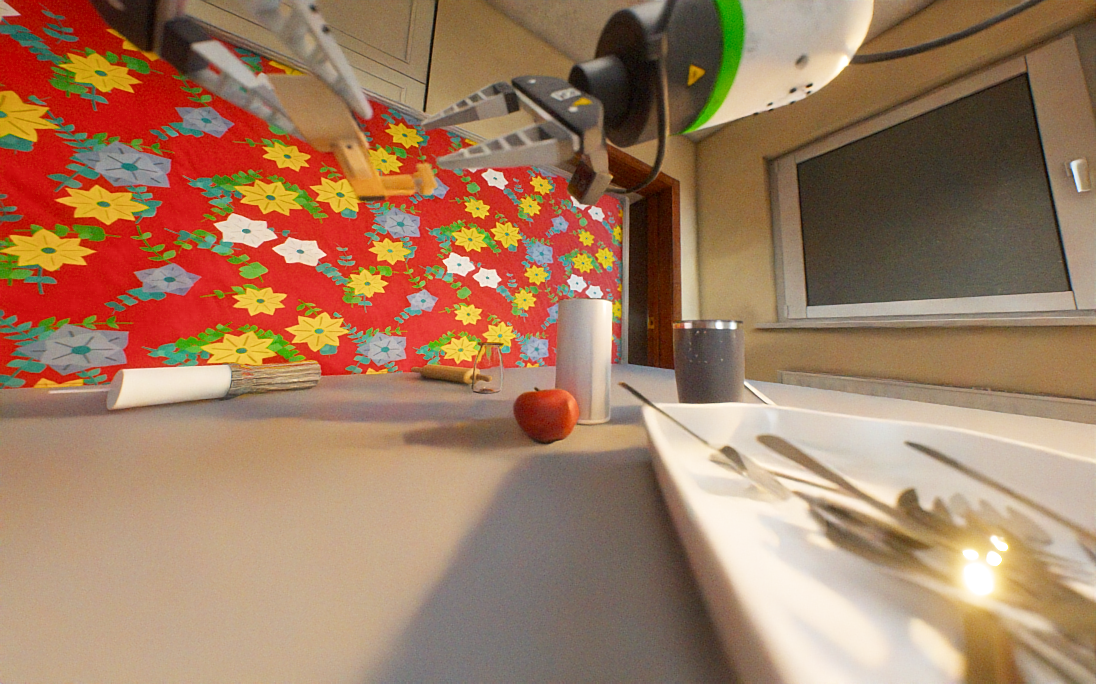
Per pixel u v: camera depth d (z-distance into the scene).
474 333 0.809
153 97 0.521
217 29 0.564
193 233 0.533
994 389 0.818
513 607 0.104
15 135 0.441
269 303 0.581
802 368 1.218
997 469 0.183
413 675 0.083
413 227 0.745
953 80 1.003
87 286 0.464
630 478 0.203
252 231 0.577
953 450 0.202
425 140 0.782
